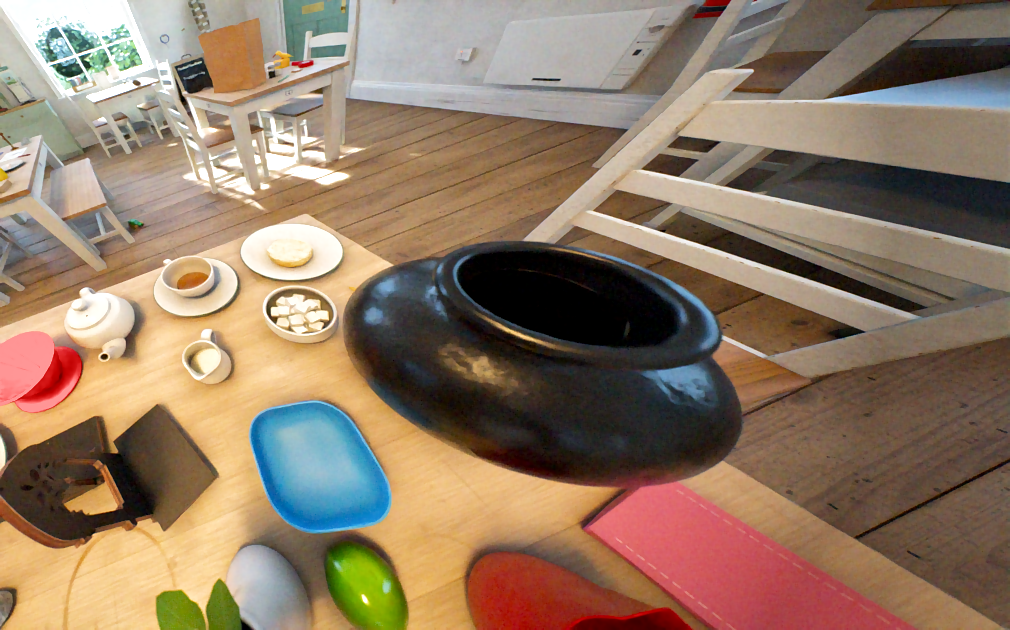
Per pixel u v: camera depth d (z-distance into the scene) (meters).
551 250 0.167
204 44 1.505
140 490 0.287
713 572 0.182
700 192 0.447
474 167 1.553
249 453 0.300
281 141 2.445
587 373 0.143
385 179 1.672
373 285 0.237
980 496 0.505
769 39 1.011
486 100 1.923
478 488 0.242
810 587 0.171
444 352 0.173
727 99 0.968
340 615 0.211
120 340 0.414
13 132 3.370
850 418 0.605
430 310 0.190
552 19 1.457
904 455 0.555
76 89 3.513
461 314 0.155
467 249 0.181
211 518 0.269
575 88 1.568
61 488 0.209
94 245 1.925
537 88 1.696
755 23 1.088
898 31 0.682
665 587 0.182
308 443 0.291
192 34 3.514
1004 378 0.595
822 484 0.553
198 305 0.460
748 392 0.412
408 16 2.058
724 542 0.189
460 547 0.221
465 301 0.155
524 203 1.273
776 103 0.372
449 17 1.862
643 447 0.133
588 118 1.574
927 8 0.649
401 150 1.875
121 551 0.267
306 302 0.375
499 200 1.325
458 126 1.933
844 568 0.178
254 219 1.694
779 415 0.632
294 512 0.248
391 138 2.031
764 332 0.743
